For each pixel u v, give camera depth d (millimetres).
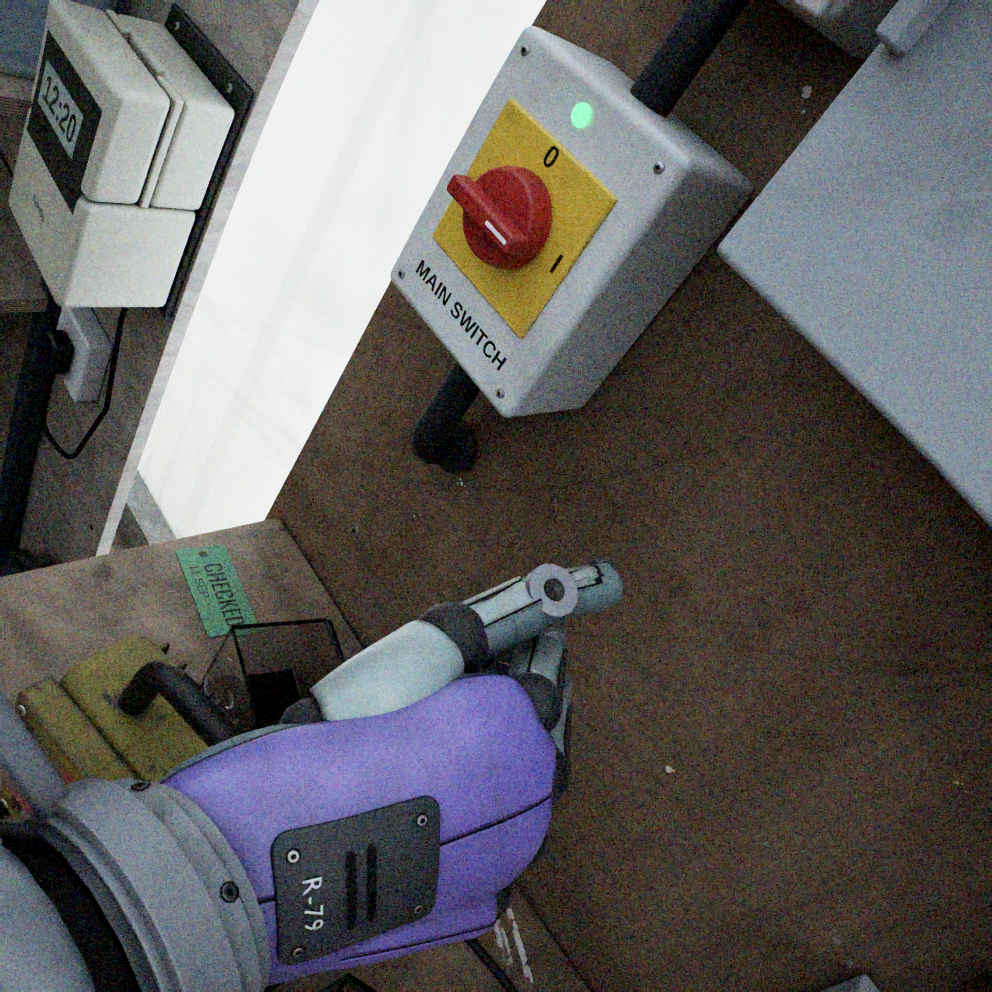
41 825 141
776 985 488
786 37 392
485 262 418
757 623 460
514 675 219
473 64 958
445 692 196
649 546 499
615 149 376
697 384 460
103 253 647
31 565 997
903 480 396
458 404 521
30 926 116
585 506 526
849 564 421
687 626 491
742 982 505
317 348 1242
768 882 482
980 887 396
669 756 515
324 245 1191
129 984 127
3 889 118
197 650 613
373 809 173
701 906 518
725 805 494
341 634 697
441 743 185
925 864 415
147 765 354
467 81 968
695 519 475
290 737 176
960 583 385
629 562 510
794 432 428
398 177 1070
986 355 239
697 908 520
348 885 169
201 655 612
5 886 118
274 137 1228
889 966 436
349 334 1188
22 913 116
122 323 761
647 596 506
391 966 526
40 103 633
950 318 244
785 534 441
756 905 490
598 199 383
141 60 620
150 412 832
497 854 196
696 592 483
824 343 271
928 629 399
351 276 1163
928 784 409
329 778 171
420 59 1010
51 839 137
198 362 1483
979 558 377
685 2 423
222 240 1364
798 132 399
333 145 1143
